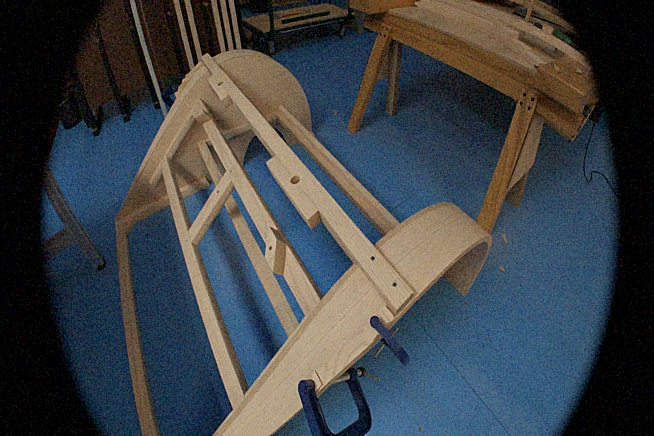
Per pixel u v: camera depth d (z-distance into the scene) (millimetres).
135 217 1215
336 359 448
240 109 846
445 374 838
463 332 926
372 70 1503
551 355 855
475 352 880
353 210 1297
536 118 926
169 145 1185
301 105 1530
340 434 427
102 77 1640
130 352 823
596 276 1052
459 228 576
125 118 1835
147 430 685
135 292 999
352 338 449
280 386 500
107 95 1716
